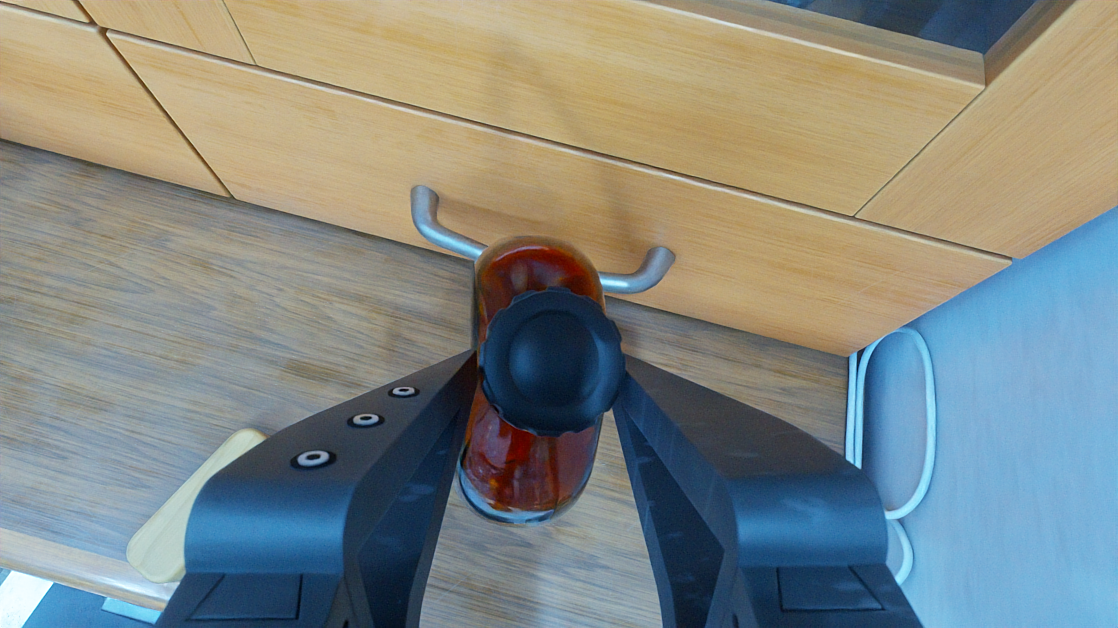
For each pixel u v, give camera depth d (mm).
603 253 379
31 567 342
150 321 405
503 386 115
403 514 109
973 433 324
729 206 302
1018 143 223
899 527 360
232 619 64
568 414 116
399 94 286
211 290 417
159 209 439
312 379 398
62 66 336
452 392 120
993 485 301
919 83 211
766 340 437
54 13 294
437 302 428
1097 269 273
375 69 274
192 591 66
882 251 305
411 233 421
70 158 450
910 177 253
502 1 223
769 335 429
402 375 404
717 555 104
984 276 303
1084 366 267
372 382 400
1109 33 179
